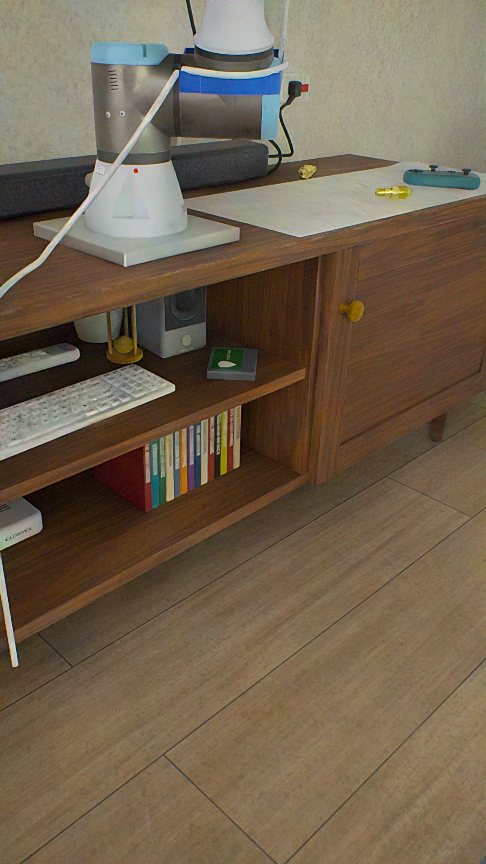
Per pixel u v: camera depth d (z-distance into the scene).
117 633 1.115
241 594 1.200
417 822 0.862
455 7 1.790
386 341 1.248
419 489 1.492
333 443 1.233
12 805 0.866
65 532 1.079
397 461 1.587
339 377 1.175
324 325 1.115
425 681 1.050
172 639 1.108
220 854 0.822
